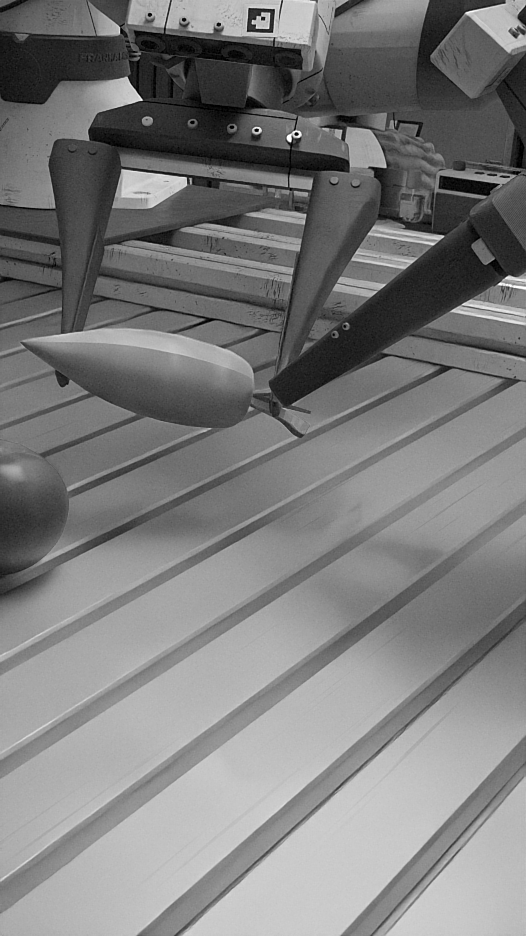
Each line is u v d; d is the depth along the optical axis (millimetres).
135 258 1144
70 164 757
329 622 637
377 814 499
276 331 1097
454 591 675
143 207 1287
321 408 926
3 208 1256
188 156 768
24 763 518
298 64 721
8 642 604
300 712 562
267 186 782
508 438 896
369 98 882
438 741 547
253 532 729
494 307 1031
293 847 479
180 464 816
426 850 483
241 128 760
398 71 860
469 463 849
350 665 601
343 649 633
